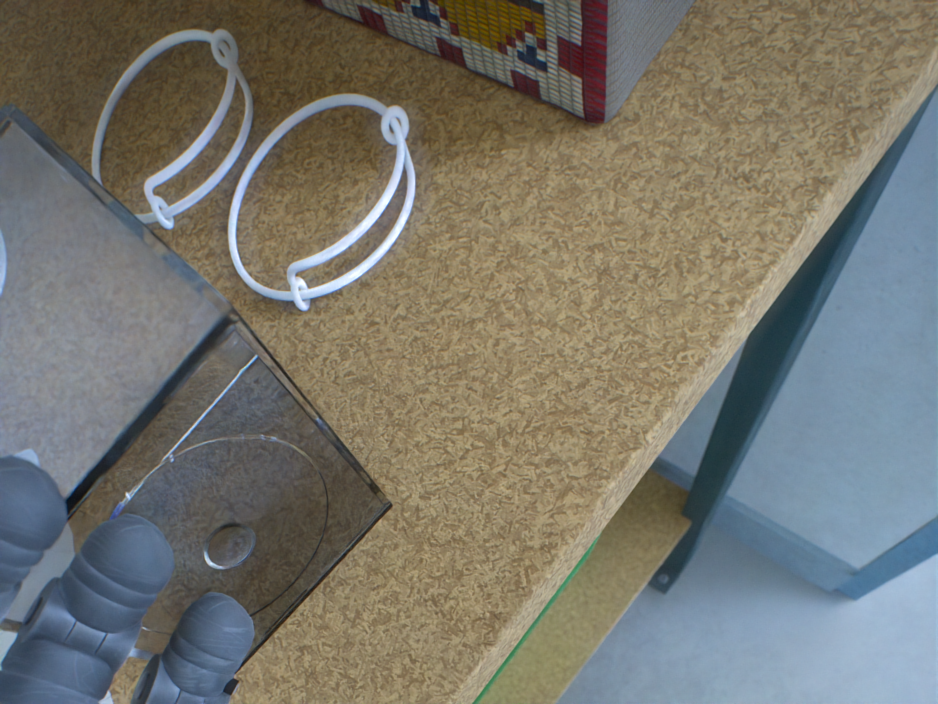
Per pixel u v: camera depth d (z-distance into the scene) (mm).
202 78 198
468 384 165
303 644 169
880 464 485
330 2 182
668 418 154
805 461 541
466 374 165
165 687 103
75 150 208
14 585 85
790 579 719
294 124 182
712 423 580
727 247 152
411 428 167
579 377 158
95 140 202
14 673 91
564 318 160
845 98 149
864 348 401
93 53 210
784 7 155
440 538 162
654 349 154
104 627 97
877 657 689
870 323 383
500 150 170
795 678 707
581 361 158
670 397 152
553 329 161
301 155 185
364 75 183
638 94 162
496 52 161
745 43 156
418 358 169
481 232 169
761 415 402
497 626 156
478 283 167
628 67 151
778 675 711
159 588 100
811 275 284
